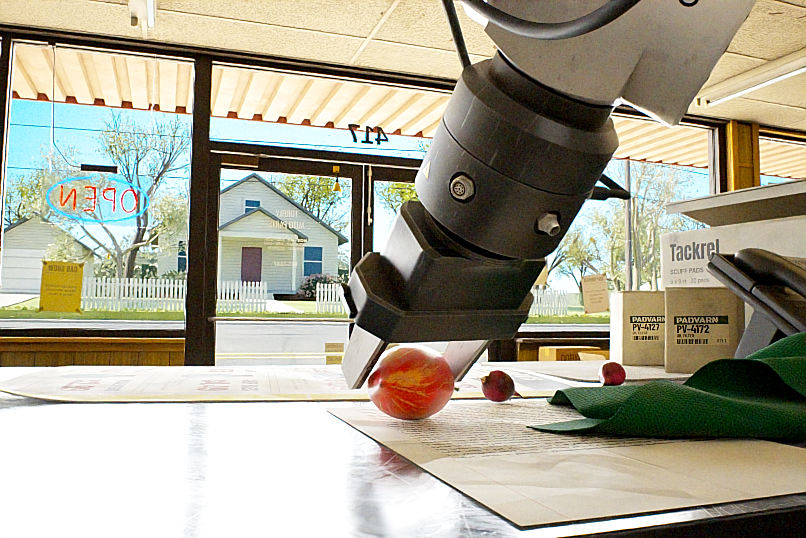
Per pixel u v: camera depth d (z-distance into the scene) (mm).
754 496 258
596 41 288
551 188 323
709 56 270
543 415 474
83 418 435
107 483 272
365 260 396
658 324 934
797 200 951
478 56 4085
